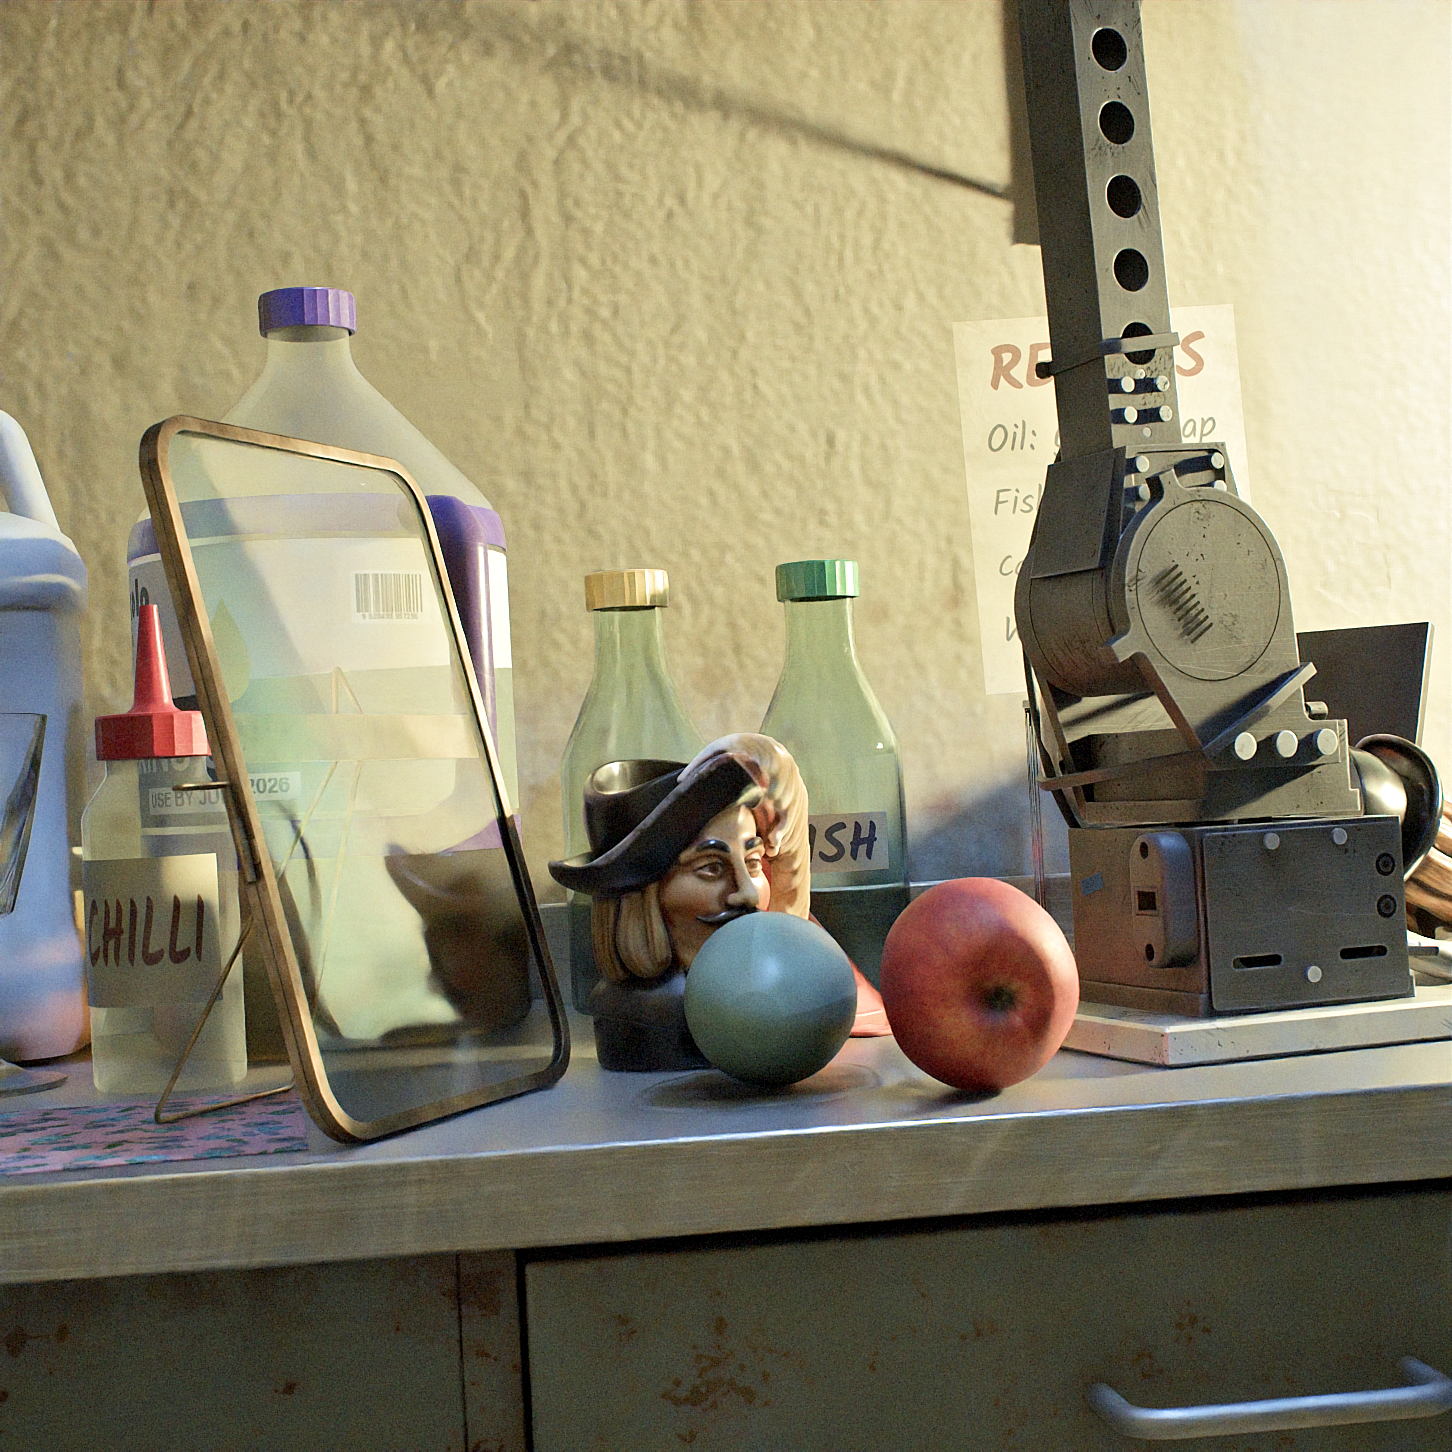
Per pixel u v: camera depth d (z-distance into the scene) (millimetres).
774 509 1199
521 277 1188
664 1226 710
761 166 1204
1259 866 839
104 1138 771
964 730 1208
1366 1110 737
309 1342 718
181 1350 714
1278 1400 707
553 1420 718
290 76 1177
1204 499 846
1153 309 872
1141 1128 728
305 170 1177
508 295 1187
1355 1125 736
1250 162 1234
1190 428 1222
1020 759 1211
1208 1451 742
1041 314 1219
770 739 899
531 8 1192
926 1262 733
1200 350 1224
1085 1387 738
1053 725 909
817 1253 729
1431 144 1246
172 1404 713
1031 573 880
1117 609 833
